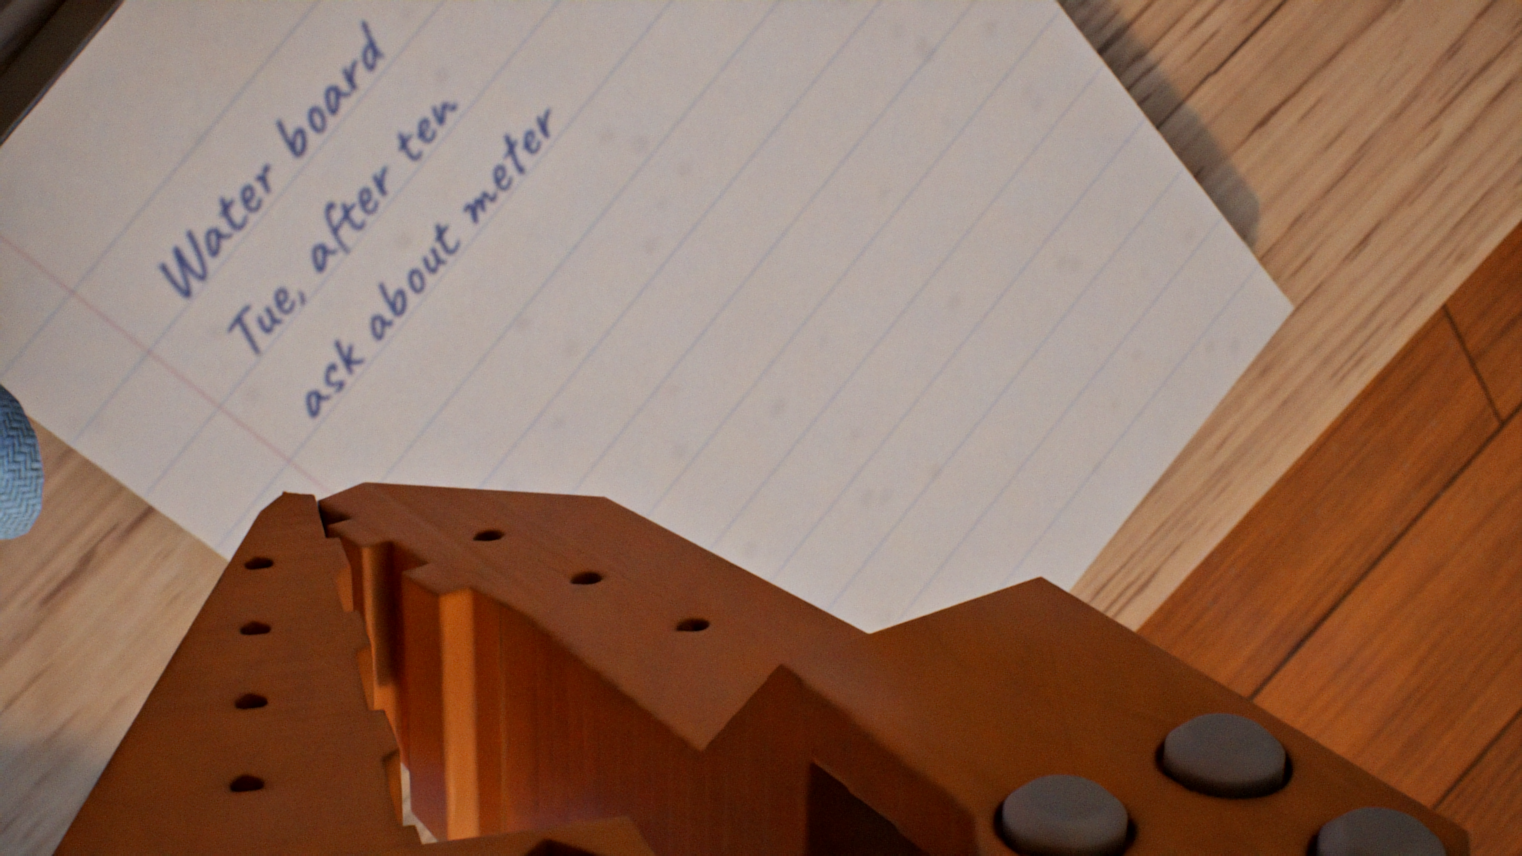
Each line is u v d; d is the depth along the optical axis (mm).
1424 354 1565
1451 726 1709
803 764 139
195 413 272
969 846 128
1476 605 1678
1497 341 1597
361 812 146
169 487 274
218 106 262
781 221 304
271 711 157
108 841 143
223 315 270
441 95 275
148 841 143
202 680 161
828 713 136
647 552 176
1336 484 1564
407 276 280
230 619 169
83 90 254
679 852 154
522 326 290
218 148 263
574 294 292
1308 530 1565
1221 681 1572
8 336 259
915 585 335
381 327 281
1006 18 311
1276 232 361
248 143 265
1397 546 1615
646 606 168
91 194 258
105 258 261
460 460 292
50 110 253
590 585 171
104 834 143
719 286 302
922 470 329
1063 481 343
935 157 312
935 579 337
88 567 283
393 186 275
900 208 312
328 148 270
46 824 291
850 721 134
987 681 138
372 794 147
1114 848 124
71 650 285
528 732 170
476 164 280
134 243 262
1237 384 367
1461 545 1648
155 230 263
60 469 277
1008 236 323
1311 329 371
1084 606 145
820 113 301
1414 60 363
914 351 321
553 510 183
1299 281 367
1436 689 1686
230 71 261
